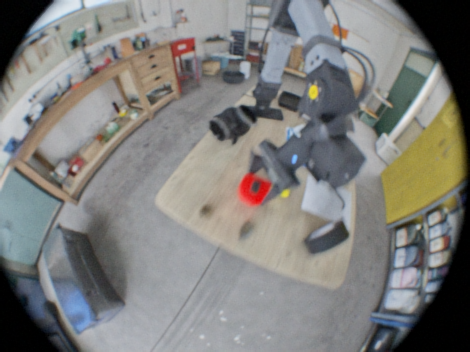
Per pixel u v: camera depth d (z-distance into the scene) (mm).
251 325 560
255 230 289
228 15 2188
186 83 2260
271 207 317
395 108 1111
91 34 557
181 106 1778
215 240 278
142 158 1283
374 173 1195
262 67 2944
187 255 837
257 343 467
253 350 431
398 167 839
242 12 2006
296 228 287
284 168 218
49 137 732
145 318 538
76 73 725
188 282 735
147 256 809
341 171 134
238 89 2061
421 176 453
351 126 137
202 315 606
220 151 407
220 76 2425
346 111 110
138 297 626
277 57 269
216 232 287
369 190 1069
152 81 1320
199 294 692
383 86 1418
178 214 307
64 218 856
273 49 252
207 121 1569
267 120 493
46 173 790
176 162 1251
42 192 604
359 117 1849
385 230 794
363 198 1023
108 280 641
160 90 1819
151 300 631
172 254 834
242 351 431
